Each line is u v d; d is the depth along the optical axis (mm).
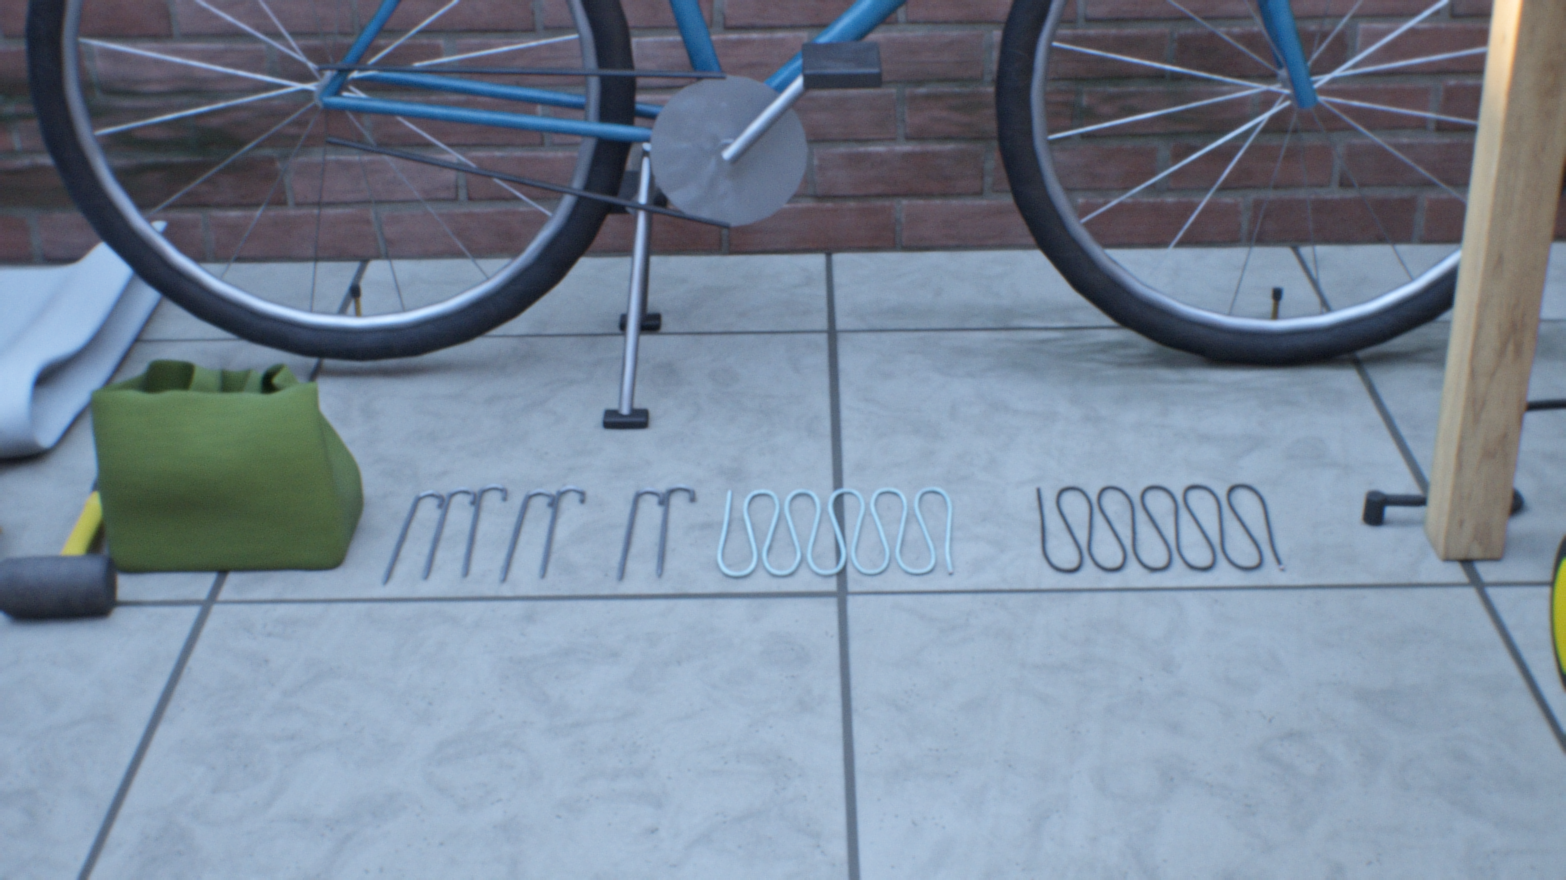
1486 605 2026
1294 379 2462
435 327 2458
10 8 2663
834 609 2037
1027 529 2165
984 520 2182
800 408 2416
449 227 2798
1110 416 2386
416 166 2758
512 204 2784
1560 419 2360
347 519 2126
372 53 2690
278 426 2053
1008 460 2297
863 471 2279
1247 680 1917
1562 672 1880
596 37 2304
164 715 1896
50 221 2793
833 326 2616
